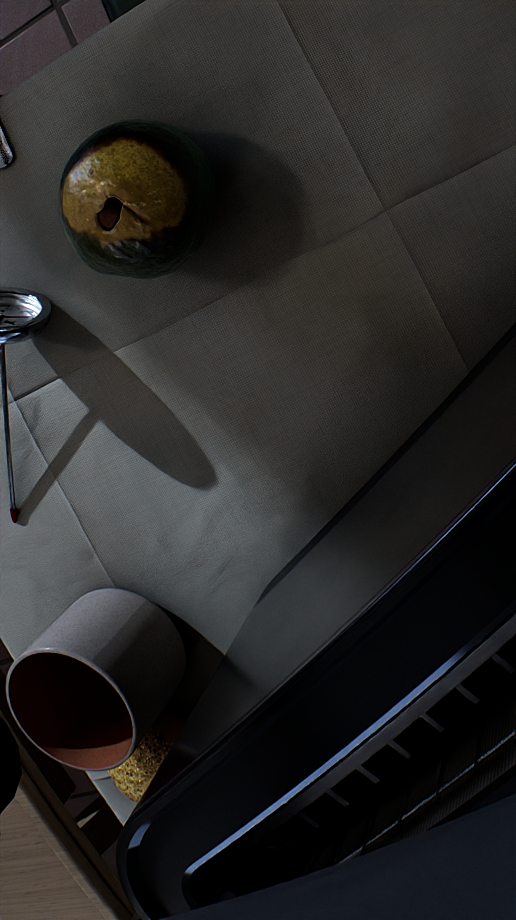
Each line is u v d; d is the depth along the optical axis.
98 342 0.483
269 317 0.462
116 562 0.491
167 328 0.474
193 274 0.469
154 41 0.464
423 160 0.441
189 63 0.461
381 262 0.448
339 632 0.256
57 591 0.501
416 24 0.437
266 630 0.355
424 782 0.304
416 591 0.252
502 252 0.436
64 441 0.492
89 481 0.490
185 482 0.478
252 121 0.457
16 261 0.490
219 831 0.274
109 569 0.493
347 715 0.260
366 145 0.446
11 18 1.306
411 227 0.444
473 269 0.439
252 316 0.464
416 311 0.446
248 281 0.463
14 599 0.509
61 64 0.477
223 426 0.471
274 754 0.266
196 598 0.483
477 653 0.297
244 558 0.475
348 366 0.455
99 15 1.277
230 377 0.468
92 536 0.493
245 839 0.353
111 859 1.396
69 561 0.498
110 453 0.486
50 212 0.483
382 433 0.454
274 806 0.269
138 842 0.280
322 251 0.454
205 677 0.486
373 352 0.452
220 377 0.470
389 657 0.256
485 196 0.436
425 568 0.247
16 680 0.431
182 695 0.490
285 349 0.461
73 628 0.435
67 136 0.478
